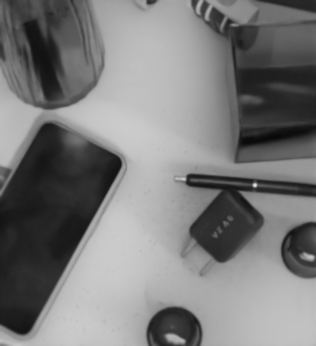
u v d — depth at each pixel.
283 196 0.680
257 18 0.723
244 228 0.635
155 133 0.697
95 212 0.667
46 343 0.653
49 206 0.669
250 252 0.668
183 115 0.700
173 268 0.666
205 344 0.649
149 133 0.697
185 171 0.687
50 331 0.655
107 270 0.667
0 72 0.715
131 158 0.692
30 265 0.656
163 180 0.686
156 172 0.688
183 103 0.703
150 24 0.724
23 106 0.706
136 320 0.656
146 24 0.724
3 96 0.709
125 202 0.682
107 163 0.678
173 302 0.659
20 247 0.661
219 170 0.687
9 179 0.677
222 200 0.640
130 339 0.652
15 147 0.697
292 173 0.685
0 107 0.707
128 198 0.682
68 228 0.664
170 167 0.689
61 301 0.661
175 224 0.676
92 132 0.698
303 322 0.652
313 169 0.685
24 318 0.645
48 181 0.675
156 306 0.658
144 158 0.691
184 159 0.690
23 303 0.648
